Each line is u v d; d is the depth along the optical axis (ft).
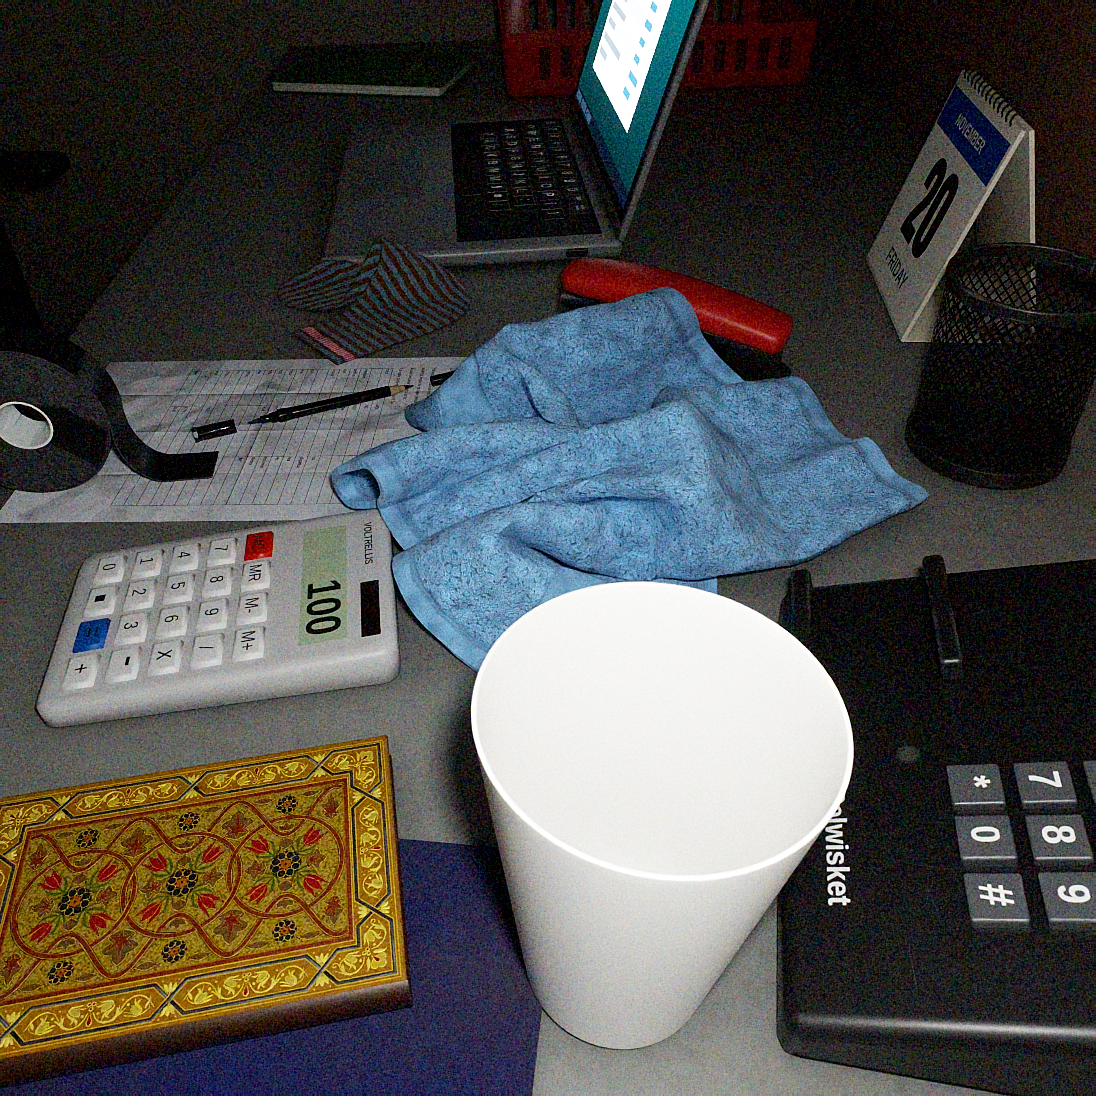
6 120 5.804
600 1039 0.913
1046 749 1.028
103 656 1.307
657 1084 0.911
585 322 1.718
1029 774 0.998
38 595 1.473
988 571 1.258
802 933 0.952
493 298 2.229
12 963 0.962
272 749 1.232
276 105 3.520
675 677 0.910
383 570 1.397
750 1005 0.965
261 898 1.010
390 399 1.891
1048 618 1.164
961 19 2.796
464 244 2.345
